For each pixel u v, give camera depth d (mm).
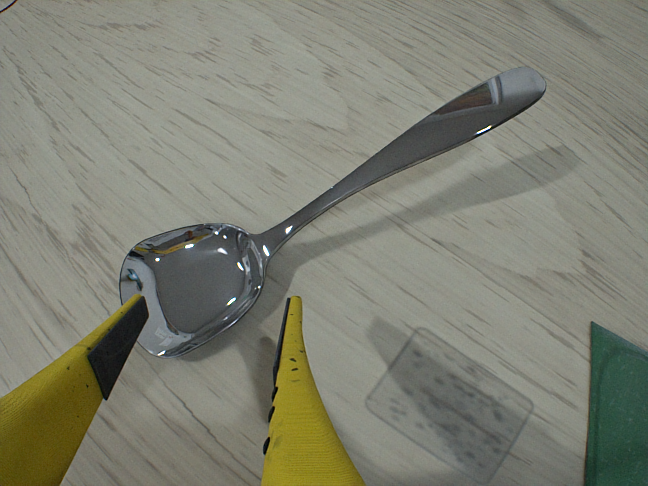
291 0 274
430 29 259
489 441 149
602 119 227
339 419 154
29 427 67
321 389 160
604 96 237
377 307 175
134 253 175
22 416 68
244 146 212
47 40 270
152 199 198
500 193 200
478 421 153
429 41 252
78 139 218
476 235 189
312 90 230
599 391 153
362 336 169
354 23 260
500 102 149
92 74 245
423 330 170
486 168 206
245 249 176
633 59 260
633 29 280
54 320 170
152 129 219
